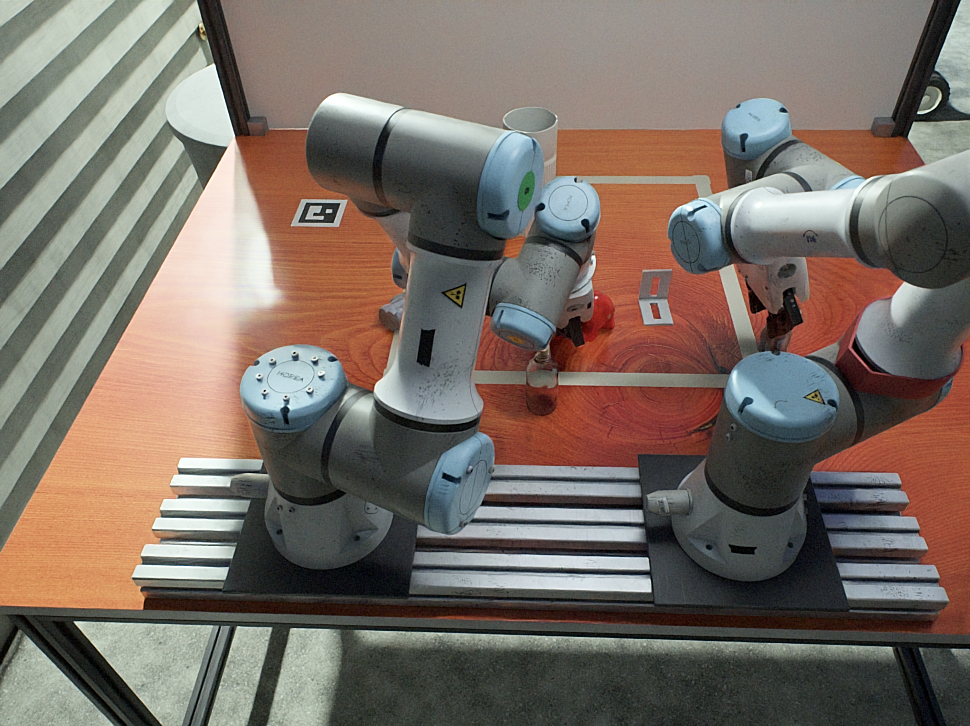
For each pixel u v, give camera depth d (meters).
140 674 1.544
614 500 0.827
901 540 0.776
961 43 3.553
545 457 0.911
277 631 1.602
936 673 1.511
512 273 0.743
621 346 1.042
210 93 1.823
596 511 0.808
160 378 1.018
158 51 2.143
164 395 0.996
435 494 0.603
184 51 2.310
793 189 0.667
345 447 0.630
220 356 1.045
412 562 0.765
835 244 0.545
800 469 0.653
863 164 1.354
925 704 1.259
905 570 0.752
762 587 0.736
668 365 1.015
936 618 0.760
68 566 0.822
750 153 0.727
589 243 0.766
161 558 0.781
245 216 1.281
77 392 1.804
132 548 0.836
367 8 1.322
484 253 0.562
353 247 1.213
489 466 0.661
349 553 0.752
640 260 1.174
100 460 0.923
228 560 0.778
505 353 1.037
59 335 1.718
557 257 0.741
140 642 1.591
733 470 0.674
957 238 0.449
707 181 1.325
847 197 0.534
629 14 1.311
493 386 0.995
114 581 0.808
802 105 1.411
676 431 0.935
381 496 0.628
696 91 1.401
